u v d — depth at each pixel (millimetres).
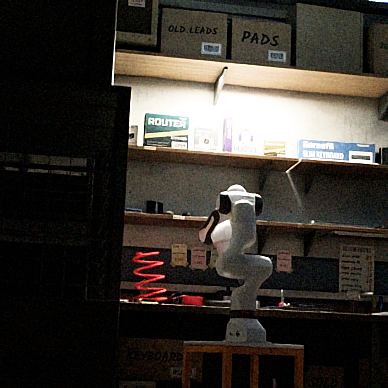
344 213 4947
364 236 4685
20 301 1391
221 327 4649
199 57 4586
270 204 4881
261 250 4774
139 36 4552
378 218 4978
